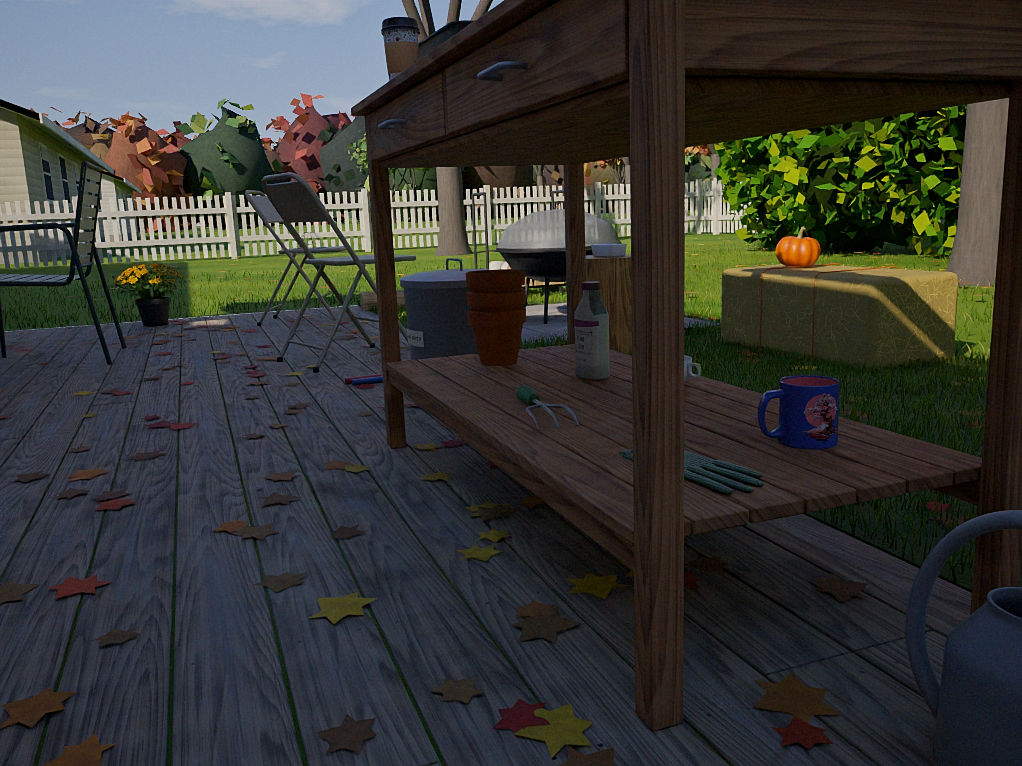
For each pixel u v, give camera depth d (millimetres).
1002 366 1144
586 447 1374
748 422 1491
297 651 1241
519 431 1490
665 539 973
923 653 963
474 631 1279
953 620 1255
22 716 1097
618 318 3458
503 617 1320
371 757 991
